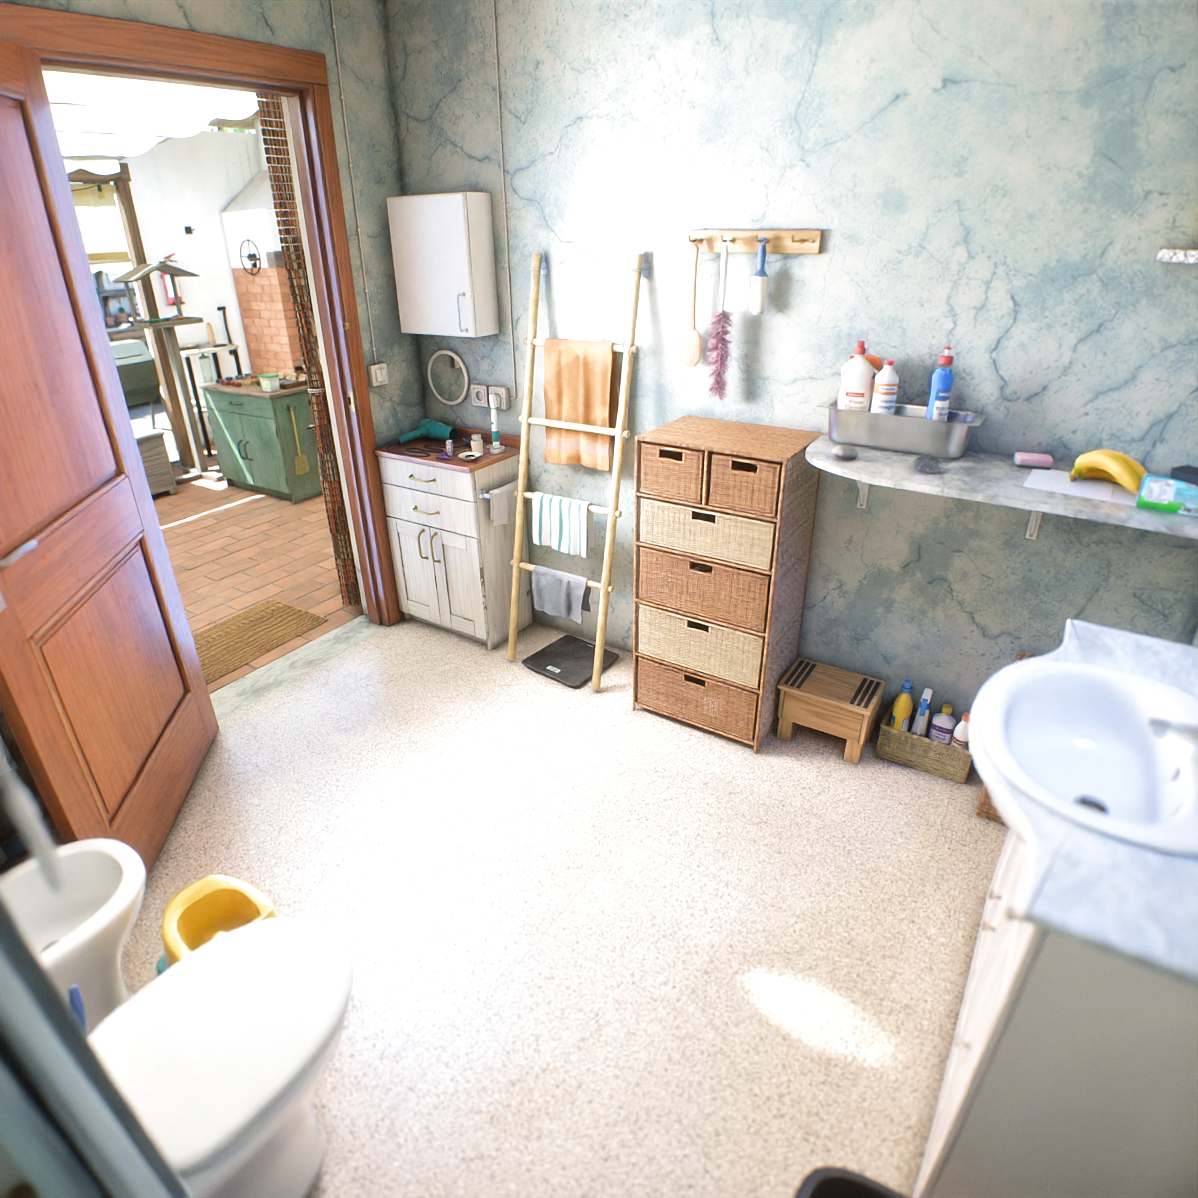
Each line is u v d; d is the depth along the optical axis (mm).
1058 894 923
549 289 2692
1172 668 1395
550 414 2777
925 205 1948
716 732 2599
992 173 1836
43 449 1732
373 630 3370
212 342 6165
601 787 2402
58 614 1731
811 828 2219
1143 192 1683
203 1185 1028
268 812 2308
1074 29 1631
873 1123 1458
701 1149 1425
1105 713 1378
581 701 2842
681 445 2237
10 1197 741
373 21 2579
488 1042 1634
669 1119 1479
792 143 2065
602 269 2545
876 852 2125
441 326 2845
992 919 1535
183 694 2446
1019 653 2227
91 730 1849
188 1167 1018
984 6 1705
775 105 2049
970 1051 1162
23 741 1592
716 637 2447
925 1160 1317
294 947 1346
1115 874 948
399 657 3153
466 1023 1675
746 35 2016
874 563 2421
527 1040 1638
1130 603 2043
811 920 1918
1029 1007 963
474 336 2781
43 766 1627
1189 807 1041
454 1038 1643
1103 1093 949
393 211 2755
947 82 1810
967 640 2347
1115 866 960
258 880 2059
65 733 1721
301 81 2407
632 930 1903
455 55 2524
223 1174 1057
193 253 5933
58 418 1805
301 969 1303
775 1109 1491
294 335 6220
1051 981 929
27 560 1629
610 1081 1552
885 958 1808
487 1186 1369
